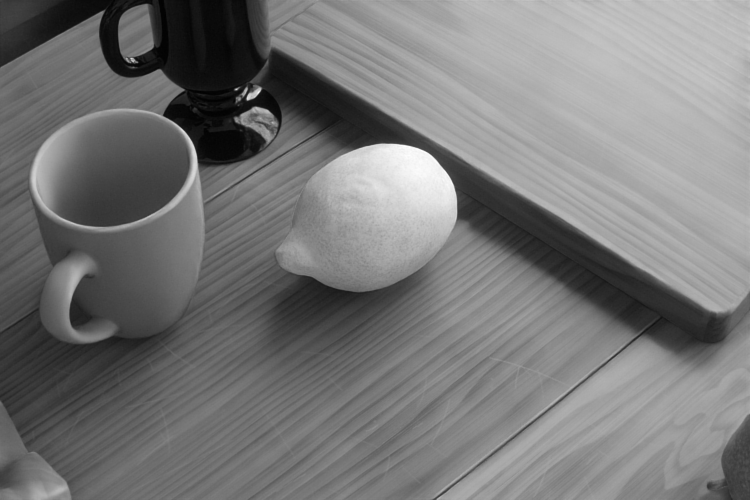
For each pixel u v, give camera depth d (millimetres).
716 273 761
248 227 818
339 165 755
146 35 928
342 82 859
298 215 756
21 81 902
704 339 758
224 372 753
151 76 902
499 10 902
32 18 1951
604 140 826
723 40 884
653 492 702
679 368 751
